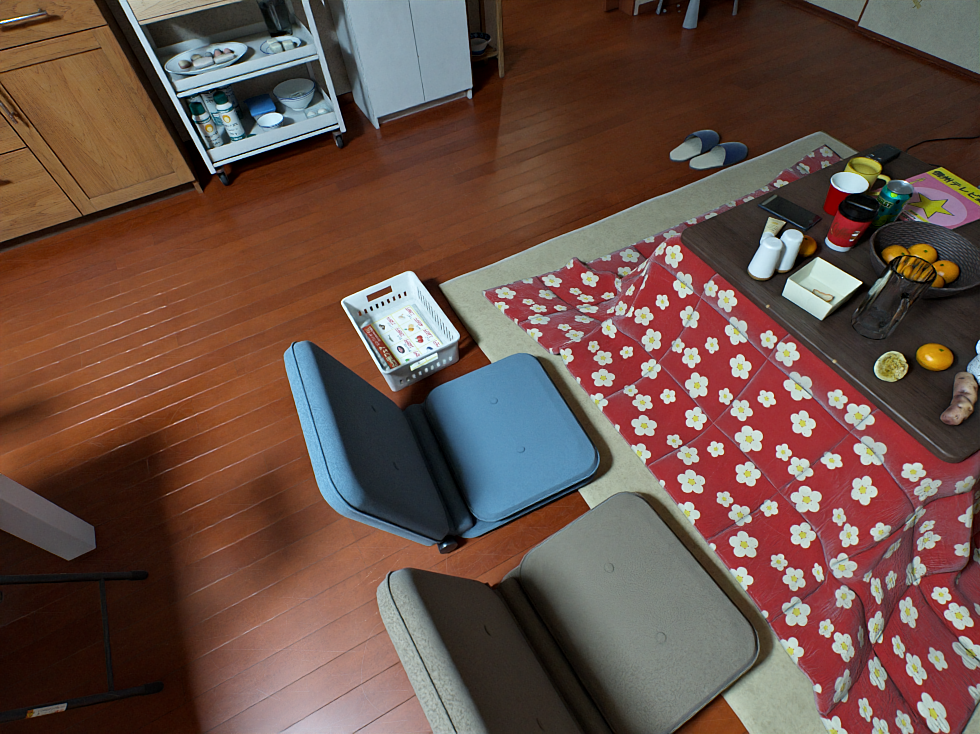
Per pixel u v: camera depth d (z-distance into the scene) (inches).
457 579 42.38
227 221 88.19
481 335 69.92
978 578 48.67
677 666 43.42
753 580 49.56
